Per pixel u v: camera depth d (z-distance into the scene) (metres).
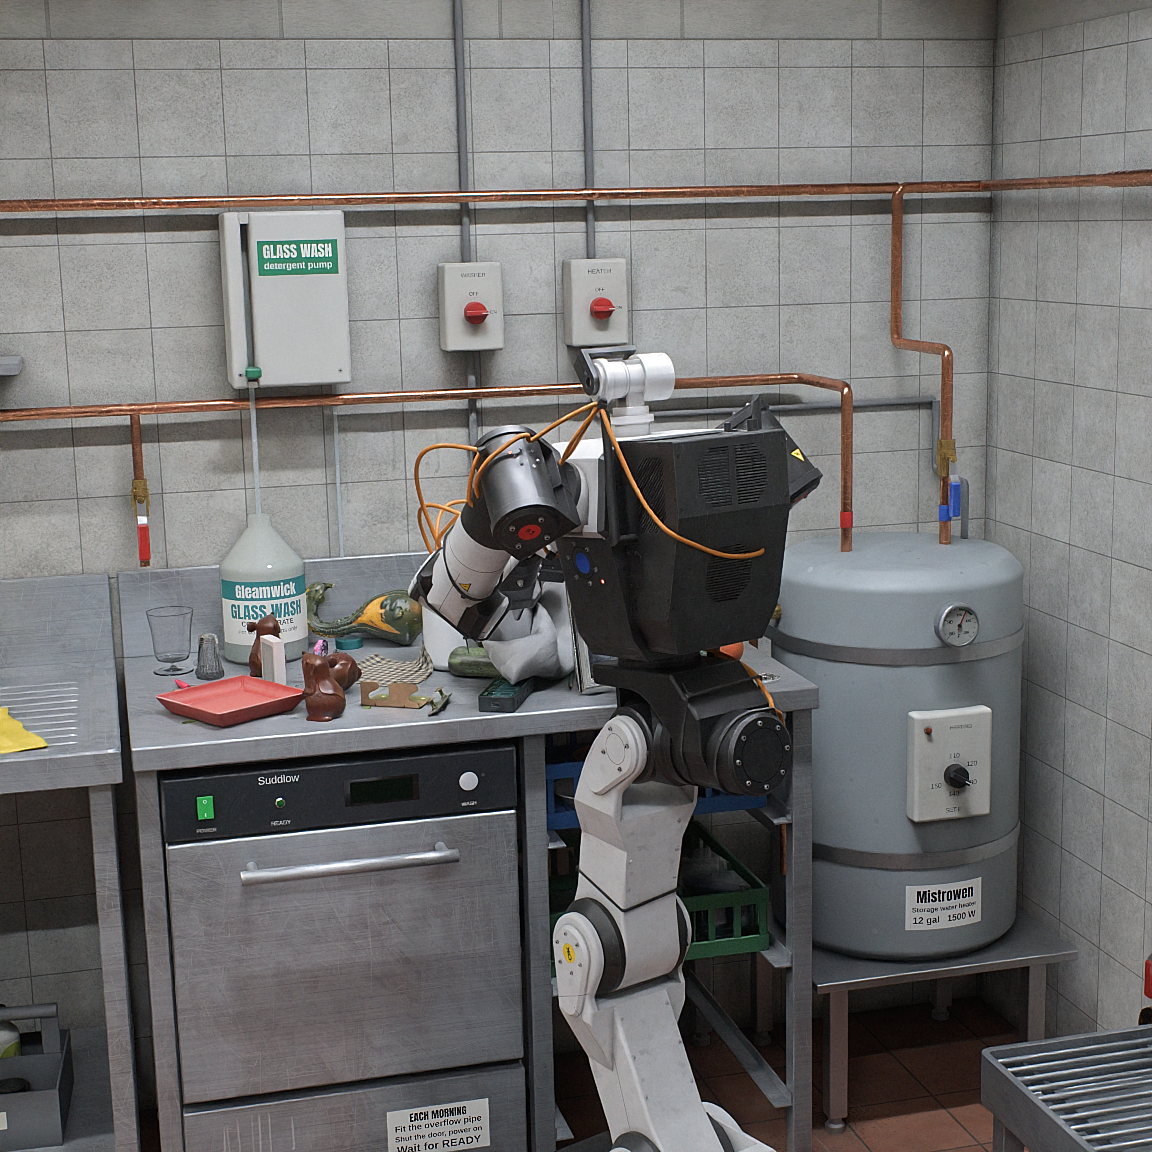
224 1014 2.924
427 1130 3.054
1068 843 3.571
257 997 2.933
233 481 3.403
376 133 3.357
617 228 3.502
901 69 3.588
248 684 3.105
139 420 3.299
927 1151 3.348
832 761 3.357
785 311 3.616
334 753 2.889
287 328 3.252
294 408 3.408
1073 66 3.351
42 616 3.350
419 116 3.371
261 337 3.243
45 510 3.328
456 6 3.340
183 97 3.262
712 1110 3.100
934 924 3.368
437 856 2.904
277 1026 2.950
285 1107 2.984
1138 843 3.323
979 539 3.560
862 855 3.356
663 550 2.416
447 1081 3.048
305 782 2.890
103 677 3.261
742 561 2.476
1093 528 3.397
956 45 3.608
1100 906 3.470
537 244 3.468
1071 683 3.516
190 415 3.363
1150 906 3.299
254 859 2.892
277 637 3.242
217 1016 2.922
